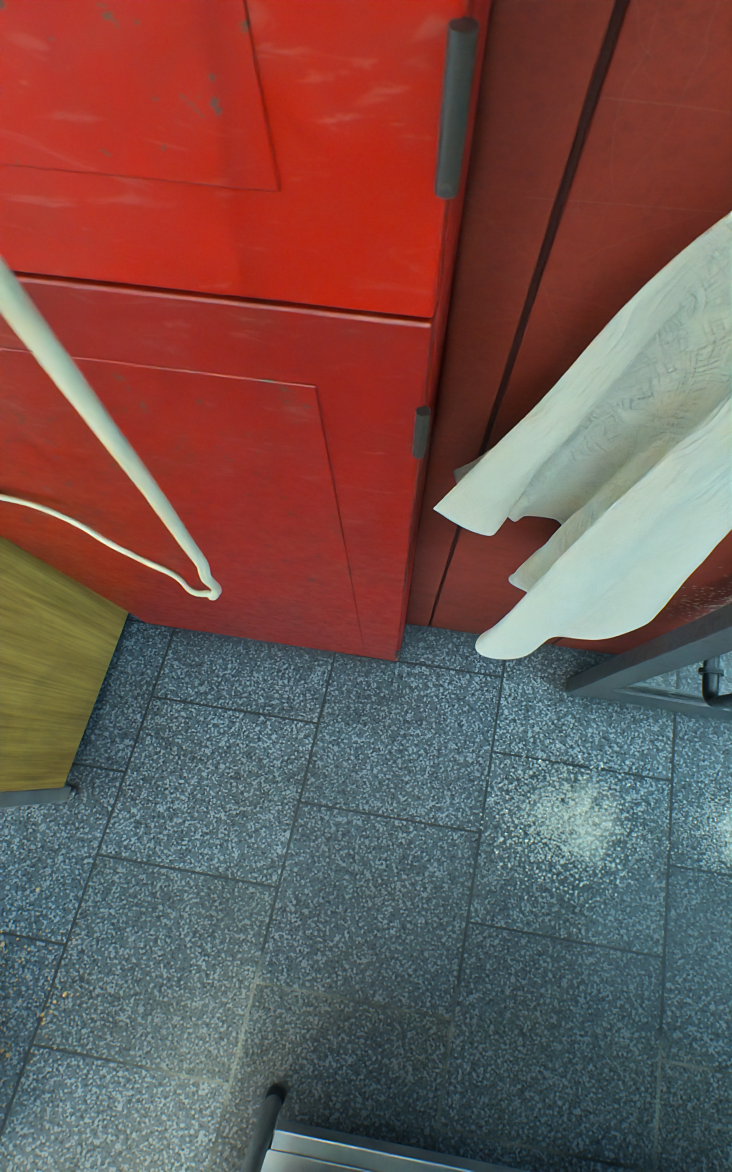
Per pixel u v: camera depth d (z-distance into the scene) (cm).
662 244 39.5
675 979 126.2
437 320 35.4
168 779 141.9
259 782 141.3
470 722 145.2
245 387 41.7
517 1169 107.5
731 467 36.6
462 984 126.5
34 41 22.2
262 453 50.8
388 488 53.6
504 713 145.8
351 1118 119.1
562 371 52.9
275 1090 119.2
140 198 28.3
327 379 39.5
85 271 33.5
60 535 84.1
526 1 28.4
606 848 135.1
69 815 139.5
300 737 144.7
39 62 22.9
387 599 89.5
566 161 35.4
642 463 46.2
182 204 28.2
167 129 24.7
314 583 87.0
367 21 20.1
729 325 35.0
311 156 24.9
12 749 112.4
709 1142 116.7
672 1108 118.7
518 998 125.5
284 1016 125.2
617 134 33.4
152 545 81.6
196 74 22.4
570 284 43.8
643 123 32.7
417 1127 118.4
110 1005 126.4
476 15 22.1
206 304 34.5
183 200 28.0
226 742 144.6
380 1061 122.2
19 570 104.3
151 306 35.4
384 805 139.1
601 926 129.8
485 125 34.1
